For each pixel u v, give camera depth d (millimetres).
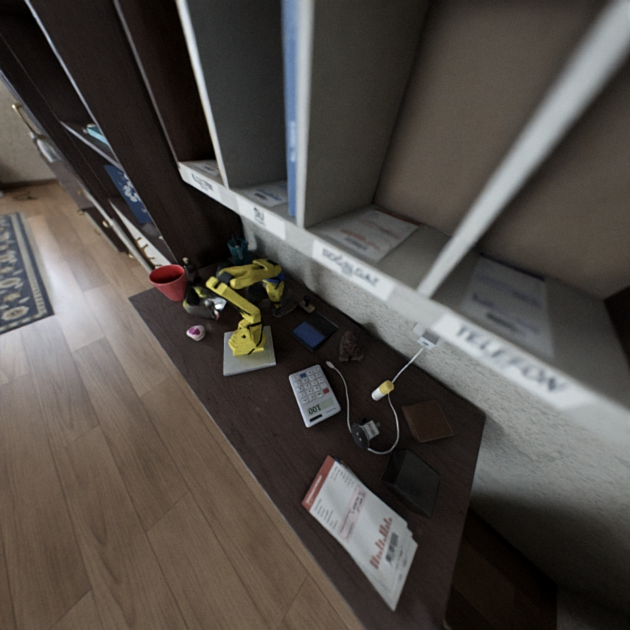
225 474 931
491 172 280
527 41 206
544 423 440
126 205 1017
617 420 165
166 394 1130
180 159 454
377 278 255
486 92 243
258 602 704
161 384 1163
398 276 246
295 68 197
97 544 743
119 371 1181
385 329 624
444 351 518
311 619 694
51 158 2012
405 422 488
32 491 810
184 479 901
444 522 373
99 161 951
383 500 385
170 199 616
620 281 254
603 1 170
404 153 336
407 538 351
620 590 560
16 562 688
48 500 800
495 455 605
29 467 857
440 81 263
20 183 2573
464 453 457
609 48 88
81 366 1171
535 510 620
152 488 867
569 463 452
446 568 334
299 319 669
